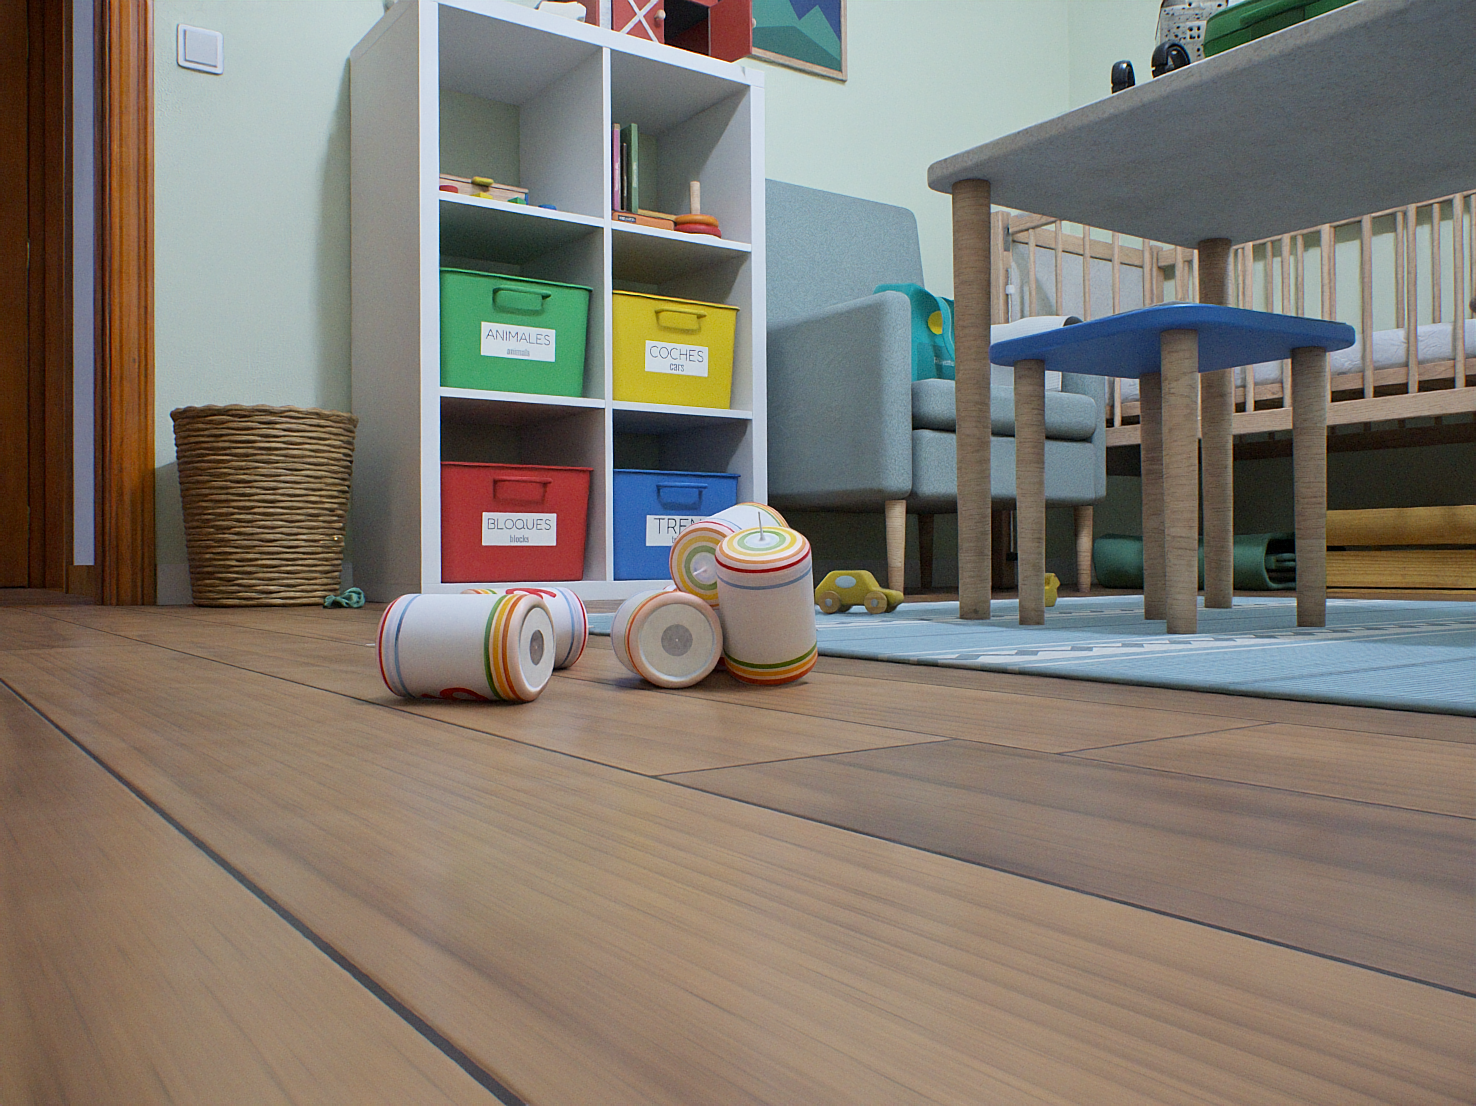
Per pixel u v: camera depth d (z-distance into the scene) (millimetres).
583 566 2422
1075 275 3292
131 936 242
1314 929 241
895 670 815
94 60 2309
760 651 708
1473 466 2834
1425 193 1474
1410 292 2301
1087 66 3729
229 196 2388
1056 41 3759
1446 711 566
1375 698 593
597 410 2432
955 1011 198
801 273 2960
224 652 1028
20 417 4093
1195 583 1110
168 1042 188
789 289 2929
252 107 2414
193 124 2352
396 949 232
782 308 2907
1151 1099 166
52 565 4172
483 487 2287
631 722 560
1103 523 3680
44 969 222
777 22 3141
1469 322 2265
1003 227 3120
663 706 621
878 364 2414
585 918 252
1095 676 729
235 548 2103
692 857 303
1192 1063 177
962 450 1410
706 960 225
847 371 2490
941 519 3459
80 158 3177
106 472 2269
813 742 494
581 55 2455
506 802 374
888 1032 190
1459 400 2227
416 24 2209
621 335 2461
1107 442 2858
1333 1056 179
